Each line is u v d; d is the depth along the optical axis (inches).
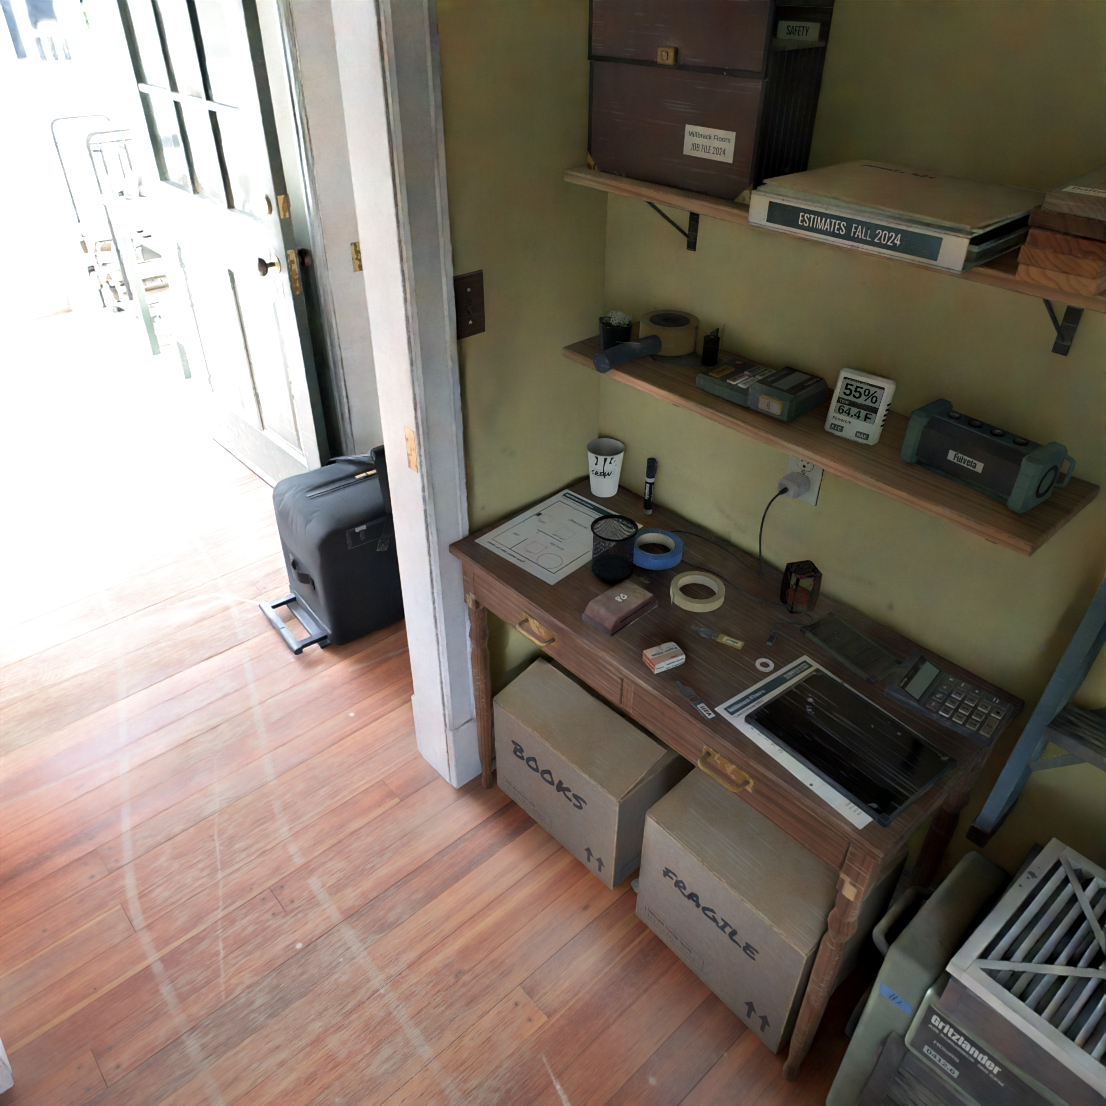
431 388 60.91
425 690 80.18
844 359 55.51
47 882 75.70
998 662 55.53
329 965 69.60
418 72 50.14
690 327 60.47
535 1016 66.32
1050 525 43.41
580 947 70.94
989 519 43.85
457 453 65.00
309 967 69.46
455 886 75.52
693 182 50.25
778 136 47.26
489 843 79.18
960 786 58.07
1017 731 56.42
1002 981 43.96
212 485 131.95
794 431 51.83
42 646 101.31
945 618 57.24
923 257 38.70
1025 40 41.54
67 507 126.59
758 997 62.93
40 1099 61.41
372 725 91.18
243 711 92.79
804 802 47.73
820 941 57.19
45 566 114.46
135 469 135.91
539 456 72.88
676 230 61.70
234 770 86.11
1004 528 43.17
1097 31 39.33
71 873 76.44
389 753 88.01
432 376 60.51
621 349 58.15
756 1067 63.35
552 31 55.86
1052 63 41.08
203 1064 63.38
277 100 96.76
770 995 61.56
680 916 67.52
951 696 53.52
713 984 67.42
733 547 67.83
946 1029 46.62
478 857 77.95
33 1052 64.03
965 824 62.61
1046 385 46.85
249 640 102.34
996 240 39.71
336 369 110.02
